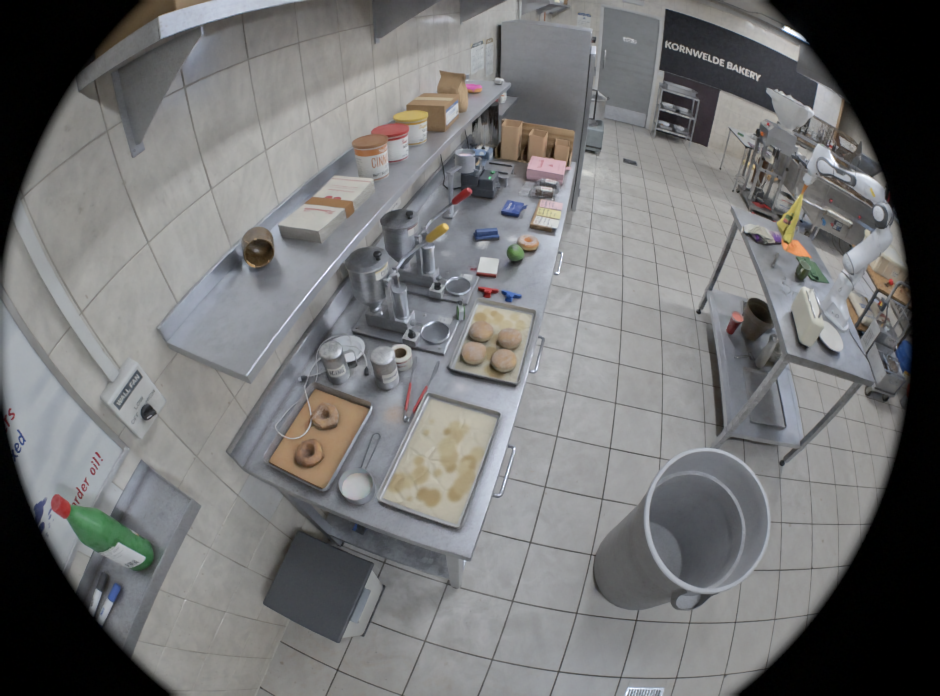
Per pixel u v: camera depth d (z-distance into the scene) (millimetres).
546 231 1791
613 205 3762
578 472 1947
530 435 2107
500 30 2525
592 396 2261
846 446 1791
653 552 1013
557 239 1749
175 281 720
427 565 1438
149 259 635
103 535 430
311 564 1237
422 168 1202
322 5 829
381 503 979
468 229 1801
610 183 4112
